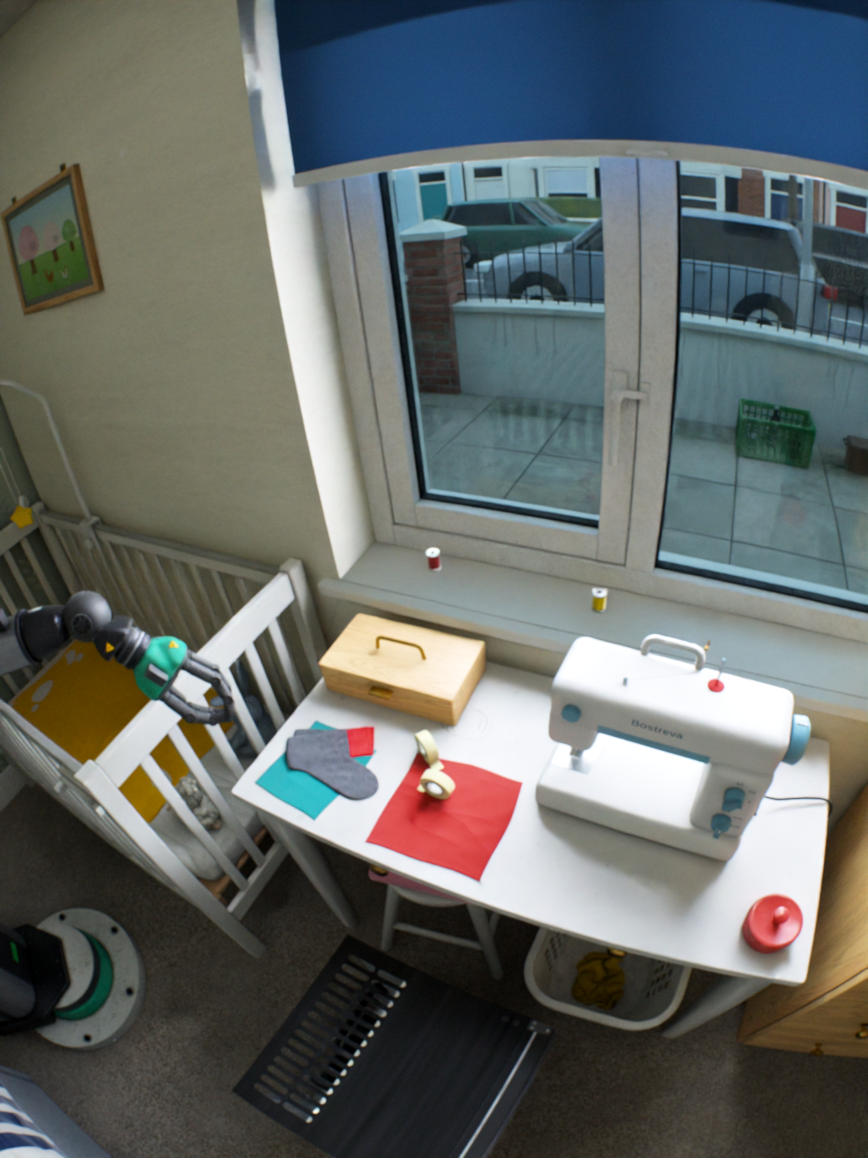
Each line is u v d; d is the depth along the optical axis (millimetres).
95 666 1825
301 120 740
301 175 801
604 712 754
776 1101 866
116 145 819
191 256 930
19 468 1686
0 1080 783
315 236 946
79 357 1244
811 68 413
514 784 962
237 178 794
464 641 1147
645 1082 1003
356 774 1002
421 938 1410
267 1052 785
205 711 851
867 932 675
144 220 915
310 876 1222
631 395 904
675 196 688
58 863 1594
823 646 972
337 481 1204
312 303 996
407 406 1165
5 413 1578
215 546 1435
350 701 1149
